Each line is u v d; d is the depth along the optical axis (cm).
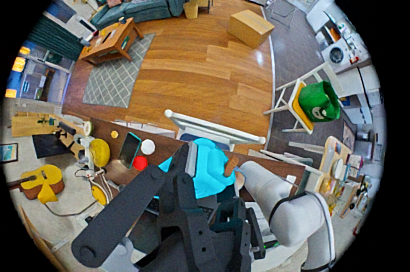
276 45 98.9
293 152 103.5
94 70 123.8
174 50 112.1
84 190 49.3
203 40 108.5
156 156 40.5
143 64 115.8
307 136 100.3
